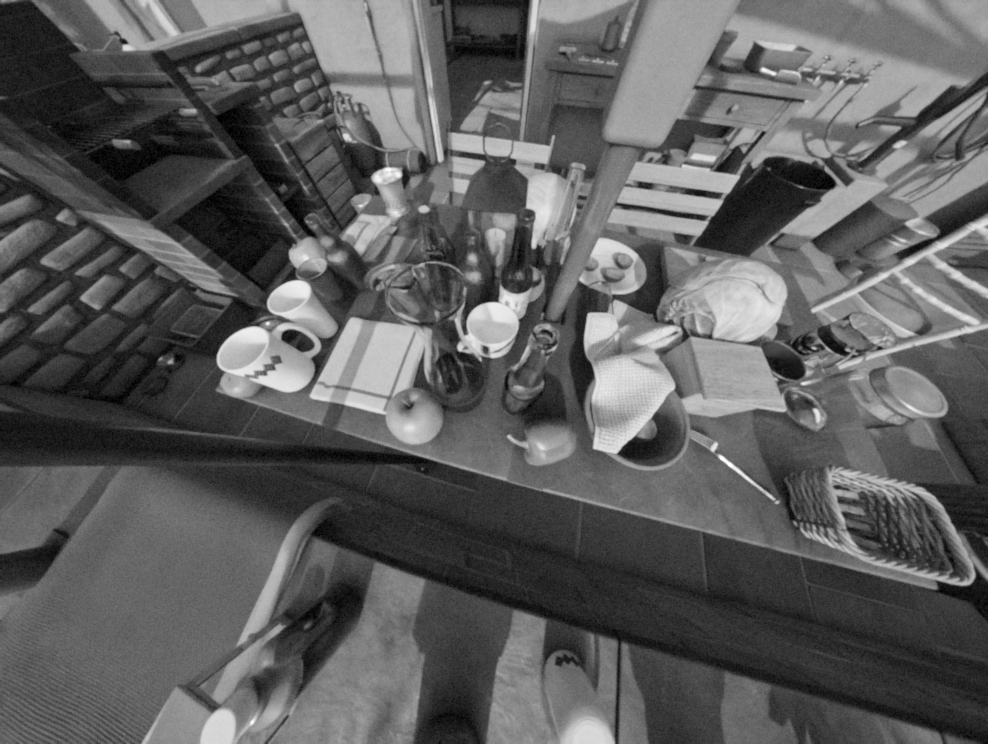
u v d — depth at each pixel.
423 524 0.843
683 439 0.318
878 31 1.064
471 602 0.437
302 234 1.466
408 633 0.415
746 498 0.344
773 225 1.206
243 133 1.178
